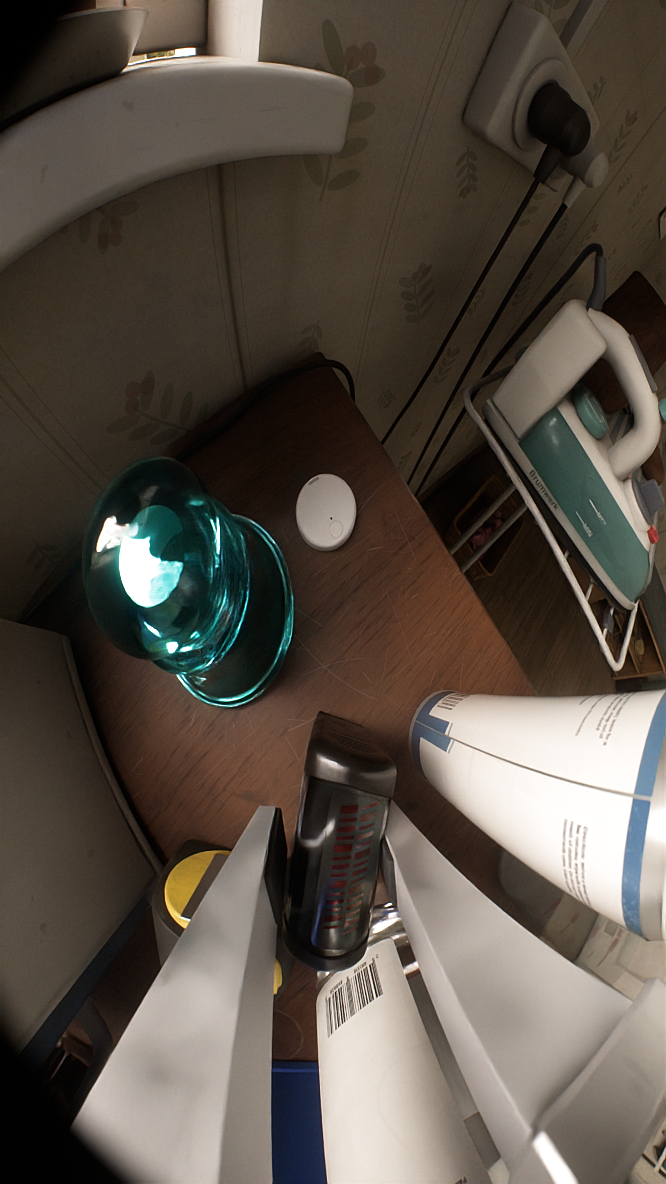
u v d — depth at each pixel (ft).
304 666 0.453
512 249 0.867
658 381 2.891
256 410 0.508
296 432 0.543
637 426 0.622
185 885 0.170
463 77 0.228
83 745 0.164
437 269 0.739
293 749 0.406
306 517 0.491
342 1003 0.187
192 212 0.179
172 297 0.243
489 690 0.603
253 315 0.420
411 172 0.389
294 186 0.273
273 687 0.418
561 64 0.176
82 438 0.208
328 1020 0.166
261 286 0.385
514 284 0.760
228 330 0.393
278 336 0.521
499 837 0.230
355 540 0.552
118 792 0.198
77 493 0.238
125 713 0.258
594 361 0.581
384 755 0.267
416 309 0.850
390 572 0.569
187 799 0.285
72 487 0.222
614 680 5.064
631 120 0.387
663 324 0.695
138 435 0.332
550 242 0.955
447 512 4.118
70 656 0.194
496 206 0.616
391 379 1.117
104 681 0.245
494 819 0.234
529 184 0.580
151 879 0.173
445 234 0.622
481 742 0.296
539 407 0.708
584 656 4.755
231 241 0.266
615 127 0.416
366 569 0.549
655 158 0.597
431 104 0.263
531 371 0.672
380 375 1.030
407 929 0.167
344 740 0.266
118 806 0.185
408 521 0.614
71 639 0.214
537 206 0.695
